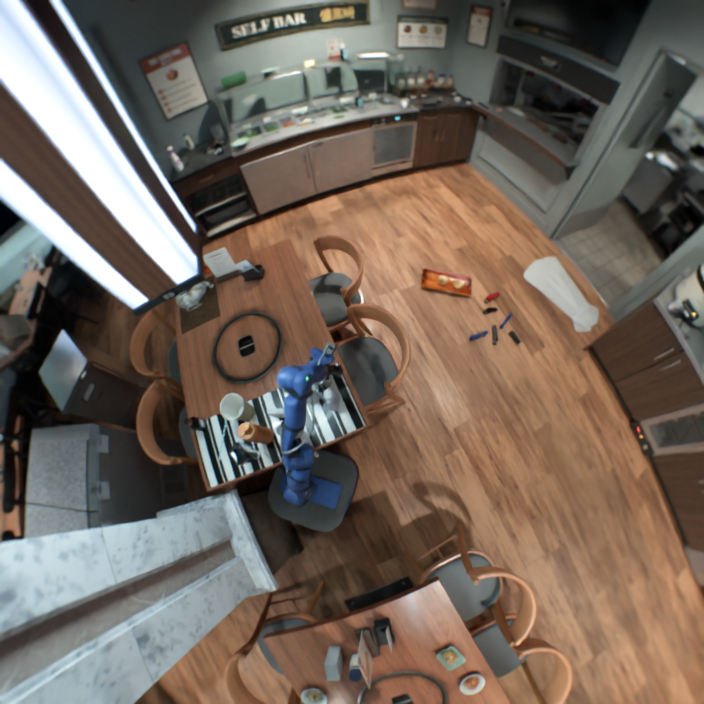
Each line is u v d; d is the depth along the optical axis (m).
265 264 1.507
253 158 2.042
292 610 1.267
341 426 1.128
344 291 1.375
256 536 1.105
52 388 1.093
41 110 0.172
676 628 0.856
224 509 1.005
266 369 1.241
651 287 1.634
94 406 1.280
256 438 0.944
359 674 0.570
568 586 1.234
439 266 2.396
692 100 2.737
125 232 0.437
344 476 1.428
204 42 1.312
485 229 2.610
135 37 0.987
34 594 0.179
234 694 0.538
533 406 1.850
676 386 1.203
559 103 3.177
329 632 0.738
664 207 3.169
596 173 1.712
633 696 0.679
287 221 2.695
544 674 0.920
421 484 1.659
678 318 1.147
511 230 2.615
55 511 0.713
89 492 0.791
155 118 1.658
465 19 1.719
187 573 0.606
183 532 0.689
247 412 1.068
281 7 1.311
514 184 2.658
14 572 0.171
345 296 1.410
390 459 1.735
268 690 0.938
